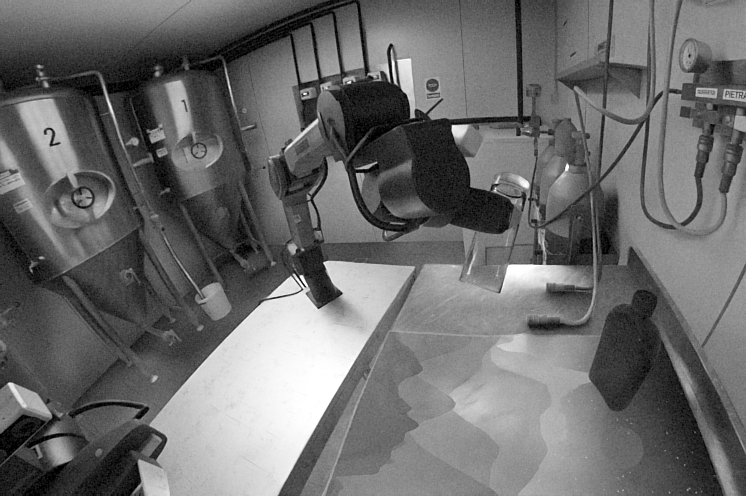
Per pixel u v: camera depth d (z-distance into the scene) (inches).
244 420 14.00
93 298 33.78
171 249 57.74
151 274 67.03
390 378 18.30
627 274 27.57
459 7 64.68
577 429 14.62
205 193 67.04
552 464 12.97
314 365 18.79
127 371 46.78
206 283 90.08
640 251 26.93
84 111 25.19
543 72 74.23
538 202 51.70
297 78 74.70
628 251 30.53
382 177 8.07
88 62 25.97
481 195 10.92
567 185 32.84
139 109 42.89
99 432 29.07
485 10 64.94
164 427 11.79
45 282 22.19
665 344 19.33
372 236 110.99
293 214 18.58
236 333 21.21
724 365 13.51
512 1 62.96
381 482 12.13
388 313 24.72
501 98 79.69
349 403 50.83
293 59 72.35
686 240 18.66
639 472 11.84
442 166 7.80
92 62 27.03
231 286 87.87
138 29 28.53
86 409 3.40
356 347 20.54
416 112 9.12
